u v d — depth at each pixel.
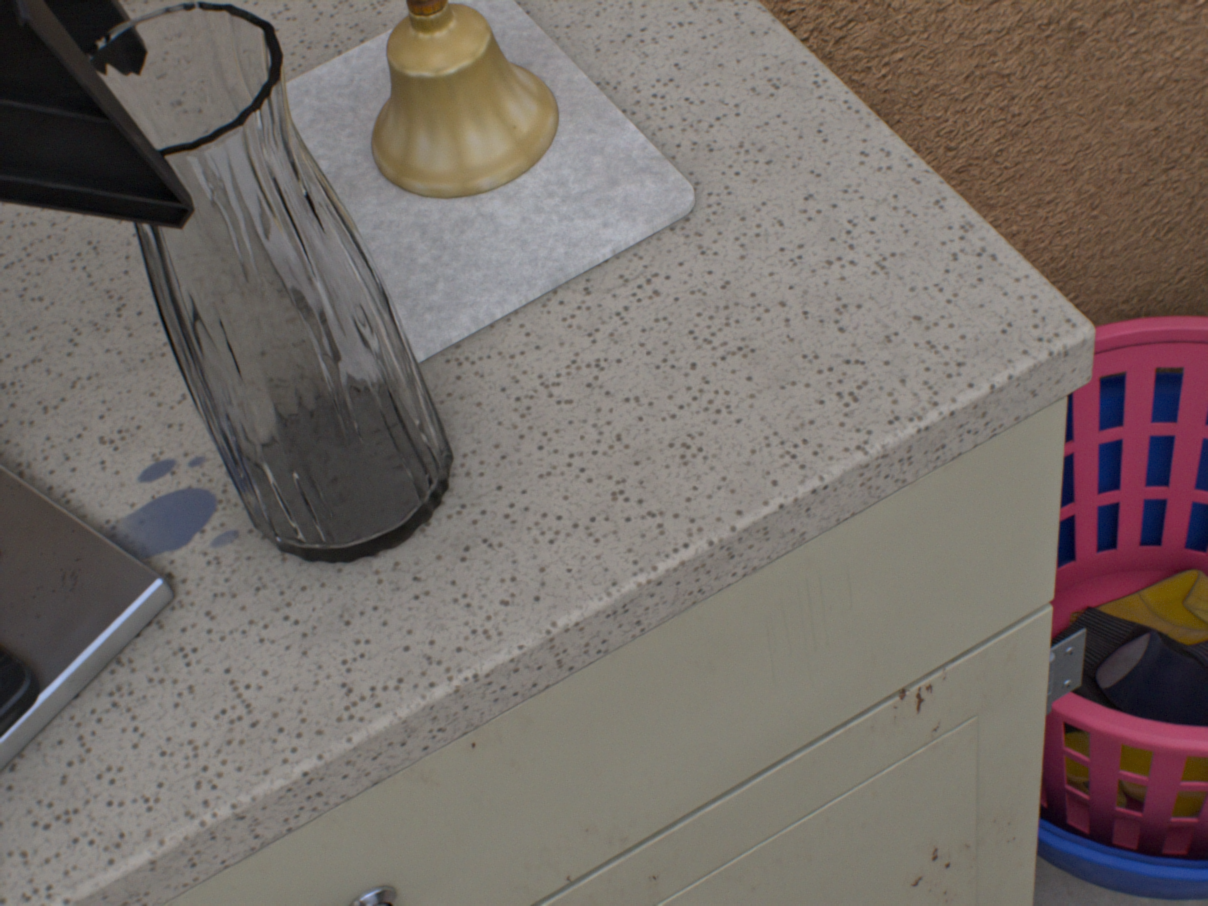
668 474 0.684
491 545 0.678
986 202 1.397
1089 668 1.579
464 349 0.736
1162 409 1.568
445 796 0.699
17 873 0.629
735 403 0.699
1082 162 1.422
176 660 0.670
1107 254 1.529
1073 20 1.300
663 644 0.701
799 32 1.174
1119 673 1.551
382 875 0.716
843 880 0.945
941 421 0.684
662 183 0.767
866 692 0.814
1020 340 0.695
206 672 0.665
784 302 0.724
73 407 0.751
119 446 0.735
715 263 0.742
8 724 0.644
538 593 0.662
